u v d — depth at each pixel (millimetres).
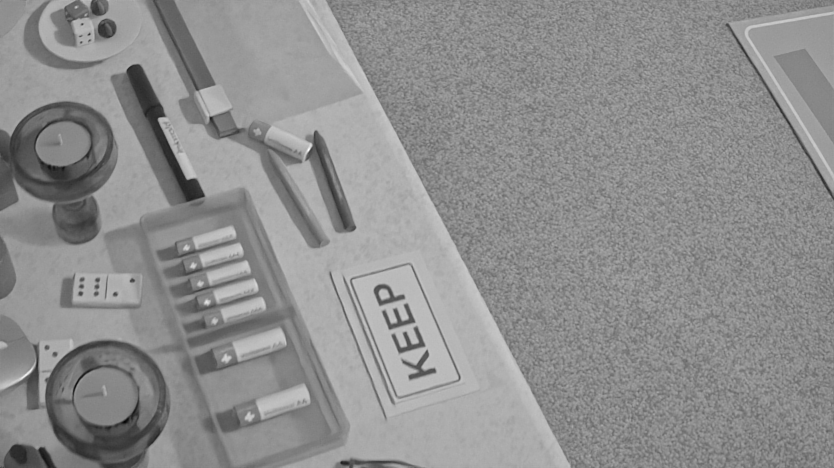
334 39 938
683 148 1868
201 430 732
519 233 1741
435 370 770
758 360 1647
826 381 1634
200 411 739
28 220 811
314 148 872
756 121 1919
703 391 1610
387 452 735
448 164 1805
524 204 1773
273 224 829
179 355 761
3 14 894
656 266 1729
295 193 837
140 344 763
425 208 849
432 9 1997
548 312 1665
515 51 1957
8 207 815
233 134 871
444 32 1967
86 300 770
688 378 1620
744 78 1975
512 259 1713
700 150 1870
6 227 806
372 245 826
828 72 1999
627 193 1804
